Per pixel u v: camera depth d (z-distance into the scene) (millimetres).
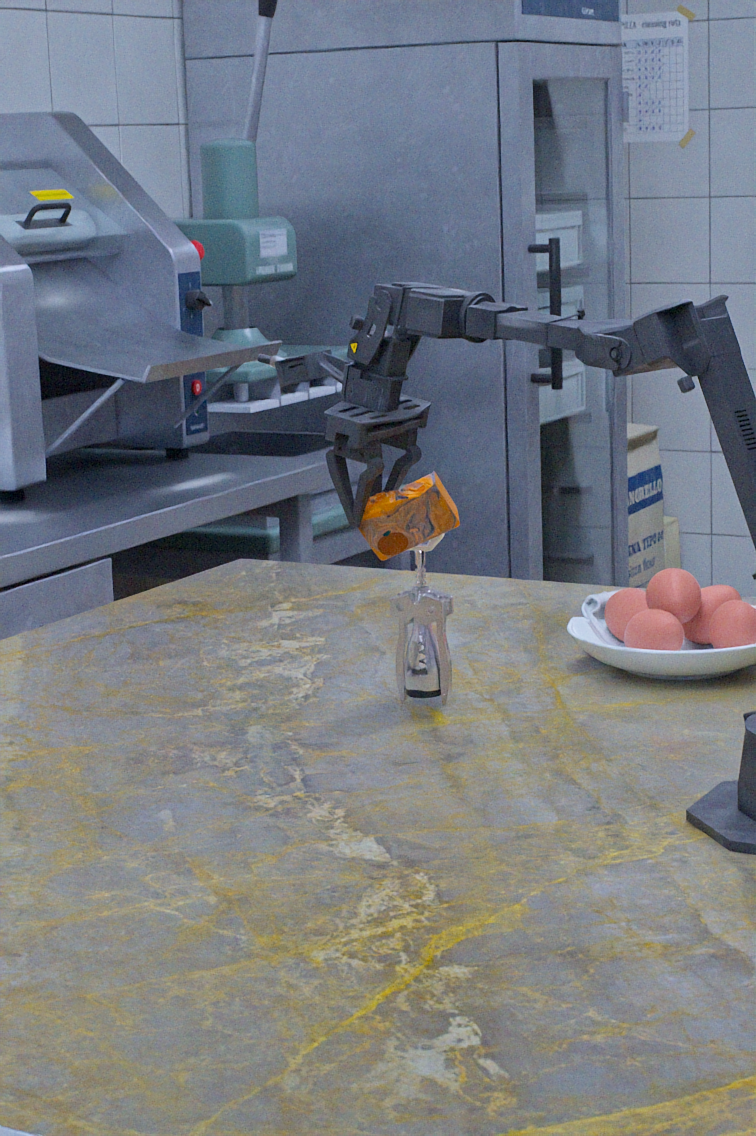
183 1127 1242
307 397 3761
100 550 2845
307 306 4136
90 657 2406
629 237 5137
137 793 1890
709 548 5187
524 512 3998
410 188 3982
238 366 3314
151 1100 1279
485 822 1776
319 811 1821
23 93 3751
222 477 3237
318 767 1949
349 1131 1229
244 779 1921
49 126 3417
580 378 4191
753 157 4952
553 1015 1381
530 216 3919
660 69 5017
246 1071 1314
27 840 1772
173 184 4177
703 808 1762
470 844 1722
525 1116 1240
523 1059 1317
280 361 2040
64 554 2775
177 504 3007
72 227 3283
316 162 4067
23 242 3249
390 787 1881
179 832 1778
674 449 5182
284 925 1558
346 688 2228
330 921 1562
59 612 2773
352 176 4036
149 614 2618
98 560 2851
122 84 4008
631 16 5026
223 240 3689
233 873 1673
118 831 1787
